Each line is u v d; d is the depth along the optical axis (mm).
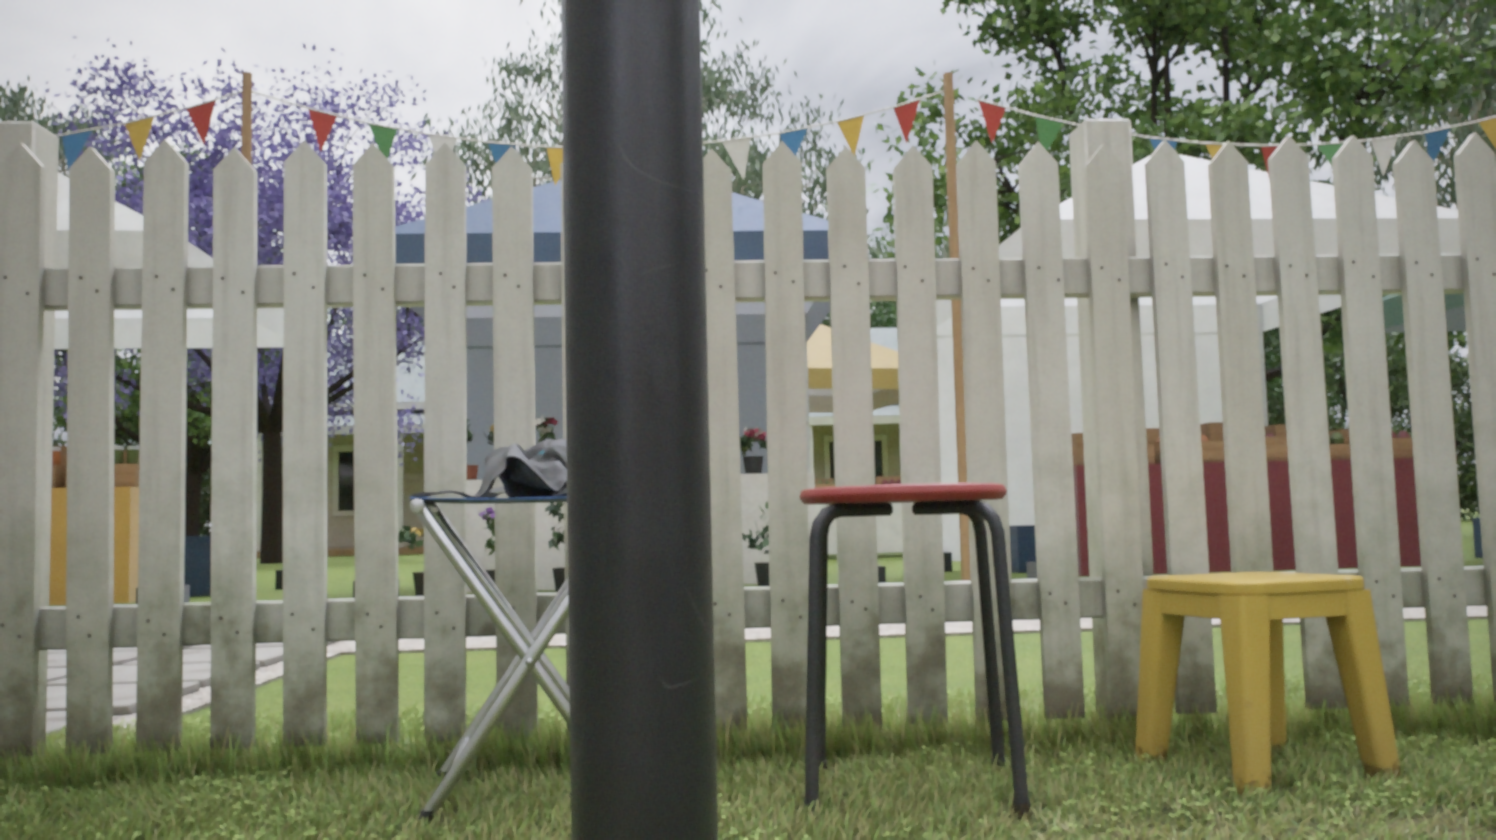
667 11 400
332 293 2115
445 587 2069
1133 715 2129
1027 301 2177
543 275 2142
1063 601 2138
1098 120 2274
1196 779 1783
